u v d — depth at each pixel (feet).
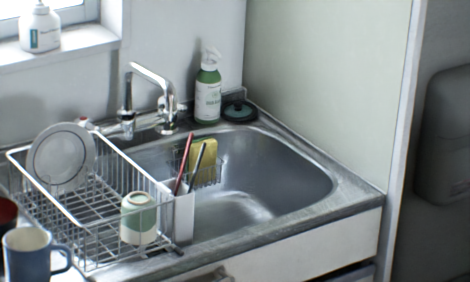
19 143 8.074
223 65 8.850
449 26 10.750
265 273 7.559
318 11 8.042
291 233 7.517
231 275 7.384
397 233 11.600
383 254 8.097
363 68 7.789
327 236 7.757
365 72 7.782
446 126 10.862
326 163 8.254
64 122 7.481
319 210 7.713
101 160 8.175
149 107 8.612
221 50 8.777
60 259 7.063
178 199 7.147
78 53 8.038
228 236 7.383
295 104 8.522
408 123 7.616
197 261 7.140
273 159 8.661
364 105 7.873
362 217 7.881
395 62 7.512
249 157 8.785
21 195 7.682
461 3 10.712
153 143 8.396
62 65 8.022
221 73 8.873
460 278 12.484
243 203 8.869
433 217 11.826
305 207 7.738
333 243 7.822
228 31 8.739
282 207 8.676
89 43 8.097
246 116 8.755
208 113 8.632
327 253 7.830
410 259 11.902
